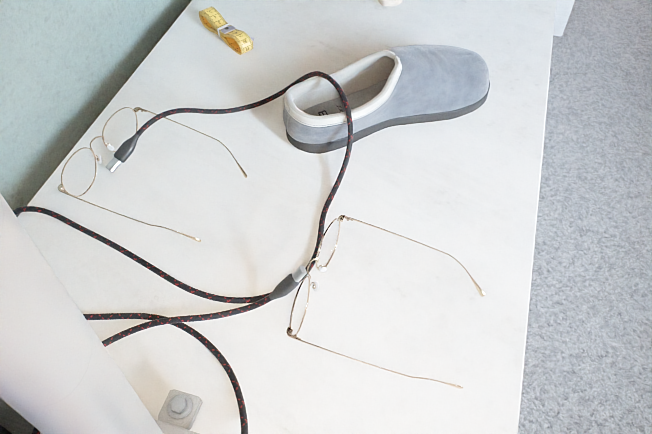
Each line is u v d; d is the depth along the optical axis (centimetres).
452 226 57.0
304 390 46.6
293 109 59.9
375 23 78.8
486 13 80.3
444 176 61.2
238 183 60.6
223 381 47.1
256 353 48.6
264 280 53.2
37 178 67.0
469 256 54.8
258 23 78.9
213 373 47.5
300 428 44.7
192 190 60.0
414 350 48.8
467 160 62.7
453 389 46.7
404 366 47.9
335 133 61.3
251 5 81.6
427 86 63.0
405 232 56.6
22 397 23.3
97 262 54.4
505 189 60.1
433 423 45.0
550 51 74.9
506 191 59.9
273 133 65.3
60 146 69.7
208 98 69.1
